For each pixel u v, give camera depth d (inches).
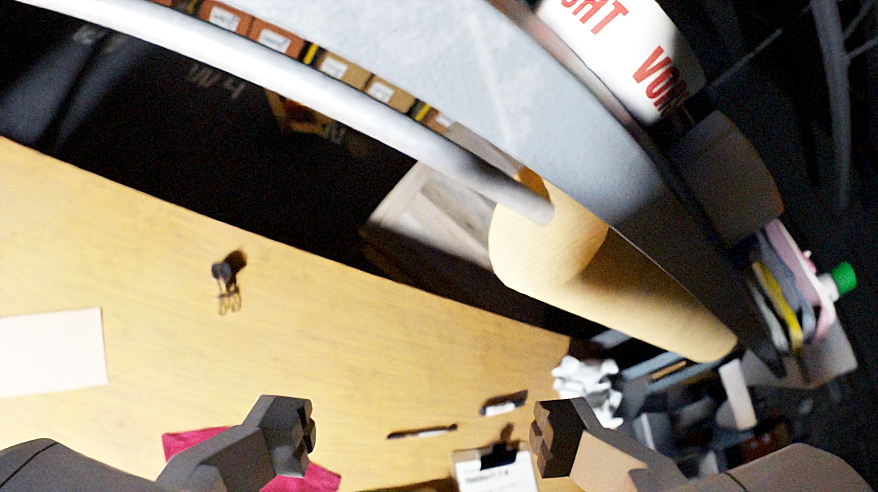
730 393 40.68
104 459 11.31
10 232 11.62
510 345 34.84
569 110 2.90
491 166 11.82
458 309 32.92
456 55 2.47
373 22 2.21
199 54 7.11
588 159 3.37
